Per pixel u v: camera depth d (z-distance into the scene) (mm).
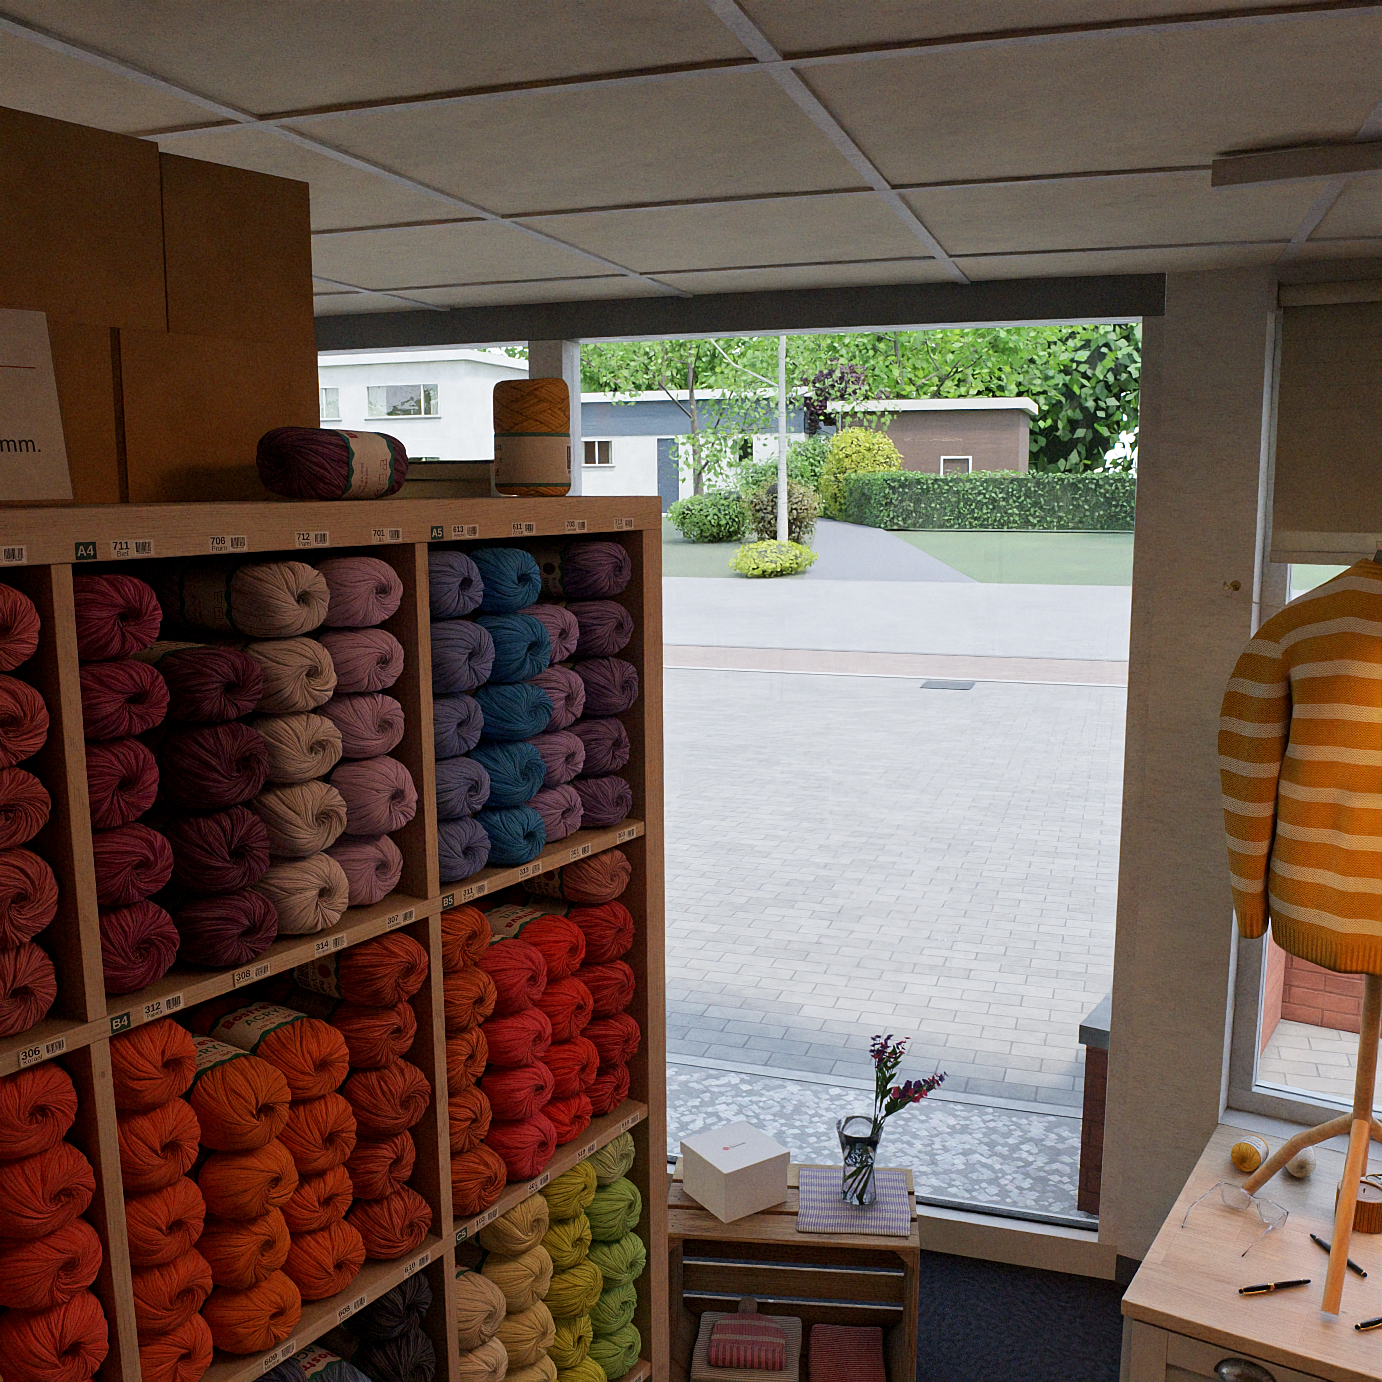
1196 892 2802
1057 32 1225
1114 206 2031
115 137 1139
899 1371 2655
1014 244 2364
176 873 1040
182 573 1124
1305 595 2218
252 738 1046
